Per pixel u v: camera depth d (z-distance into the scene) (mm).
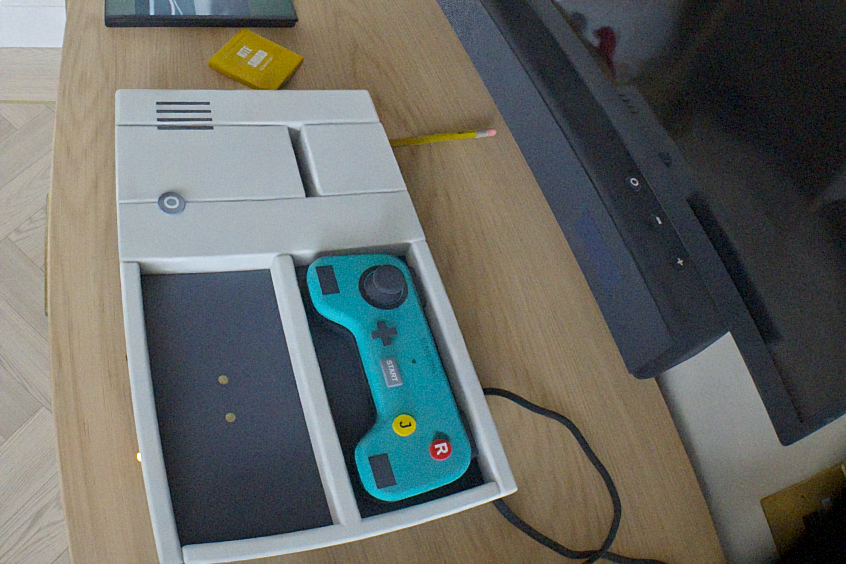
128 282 324
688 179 257
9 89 1204
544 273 454
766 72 215
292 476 272
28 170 1070
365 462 266
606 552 265
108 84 504
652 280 326
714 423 336
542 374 382
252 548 222
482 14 525
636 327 328
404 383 307
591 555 264
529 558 268
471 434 291
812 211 184
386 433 281
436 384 309
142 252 341
